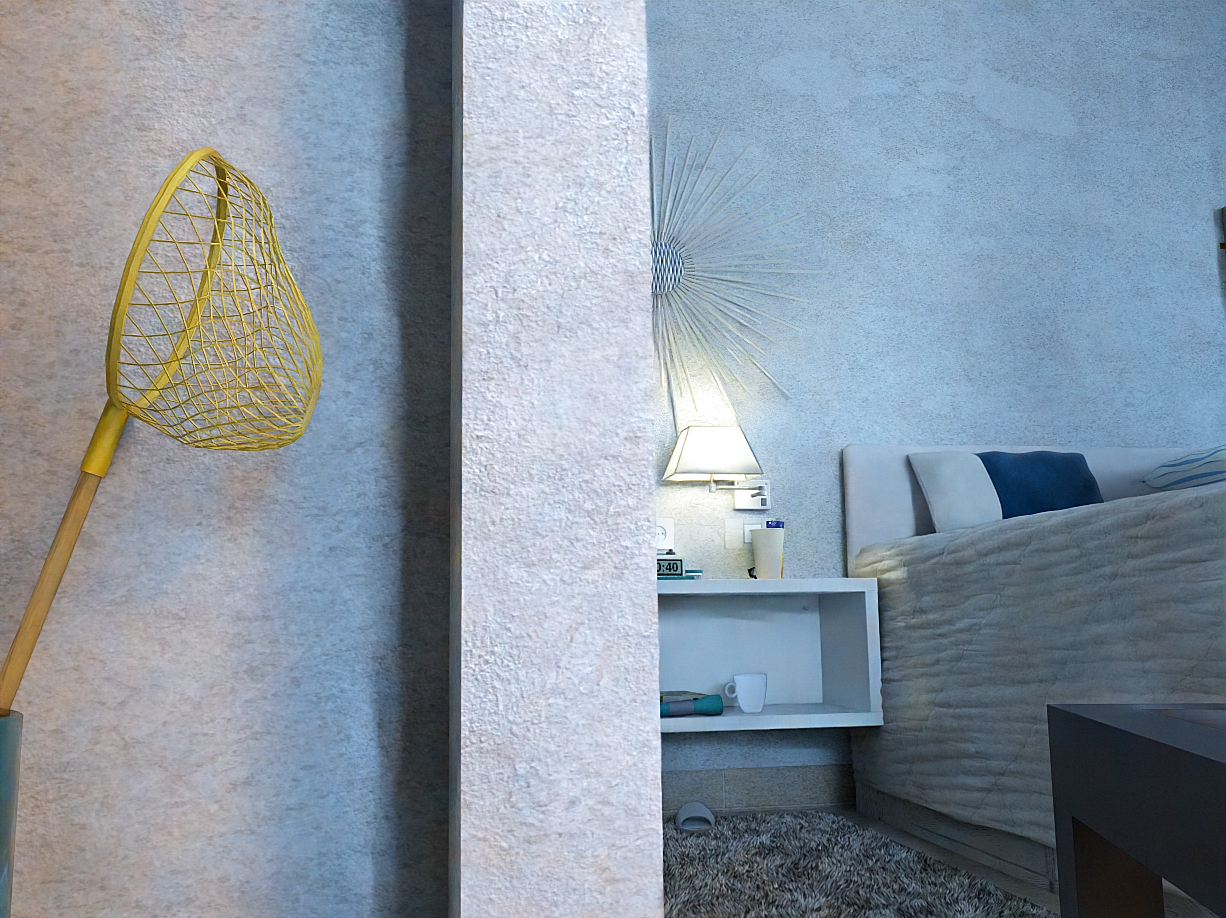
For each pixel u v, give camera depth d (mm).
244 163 902
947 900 1991
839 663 2954
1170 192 3495
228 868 830
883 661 2781
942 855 2415
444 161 931
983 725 2252
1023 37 3479
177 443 864
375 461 888
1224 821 497
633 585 708
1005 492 2987
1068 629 2014
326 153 915
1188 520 1734
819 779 3041
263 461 874
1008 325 3337
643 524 714
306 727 852
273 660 855
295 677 856
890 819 2771
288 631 860
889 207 3322
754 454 2969
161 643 843
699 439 2960
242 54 914
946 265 3328
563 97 744
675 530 3078
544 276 725
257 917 829
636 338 730
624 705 696
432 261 918
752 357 3173
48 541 839
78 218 874
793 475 3158
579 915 675
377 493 885
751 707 2779
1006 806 2172
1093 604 1956
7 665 693
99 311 868
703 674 3022
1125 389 3375
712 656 3032
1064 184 3434
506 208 727
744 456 2964
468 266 717
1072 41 3508
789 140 3296
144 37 902
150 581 847
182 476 862
